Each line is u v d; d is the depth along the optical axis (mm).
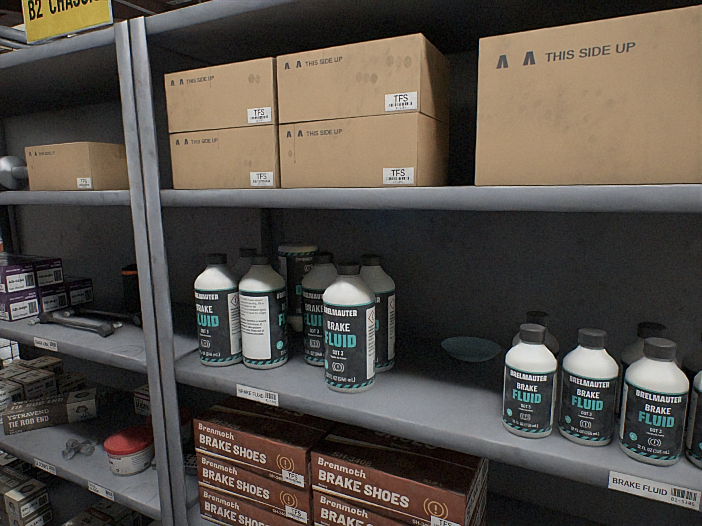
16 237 1719
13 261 1251
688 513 861
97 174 960
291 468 817
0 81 1089
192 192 788
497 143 570
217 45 835
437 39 818
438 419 674
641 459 561
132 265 1265
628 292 846
